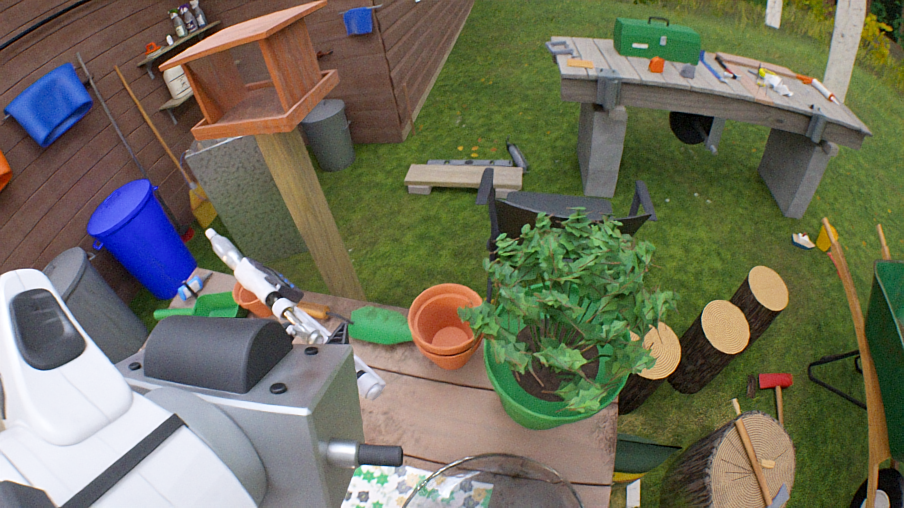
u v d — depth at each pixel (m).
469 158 2.507
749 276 0.945
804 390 0.737
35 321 0.076
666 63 1.436
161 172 2.406
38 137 1.350
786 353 0.901
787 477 0.422
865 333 0.451
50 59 1.441
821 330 0.845
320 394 0.115
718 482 0.557
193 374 0.119
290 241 2.112
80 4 1.469
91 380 0.075
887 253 0.482
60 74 1.439
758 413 0.625
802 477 0.499
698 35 1.272
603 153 1.749
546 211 1.338
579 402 0.276
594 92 1.516
